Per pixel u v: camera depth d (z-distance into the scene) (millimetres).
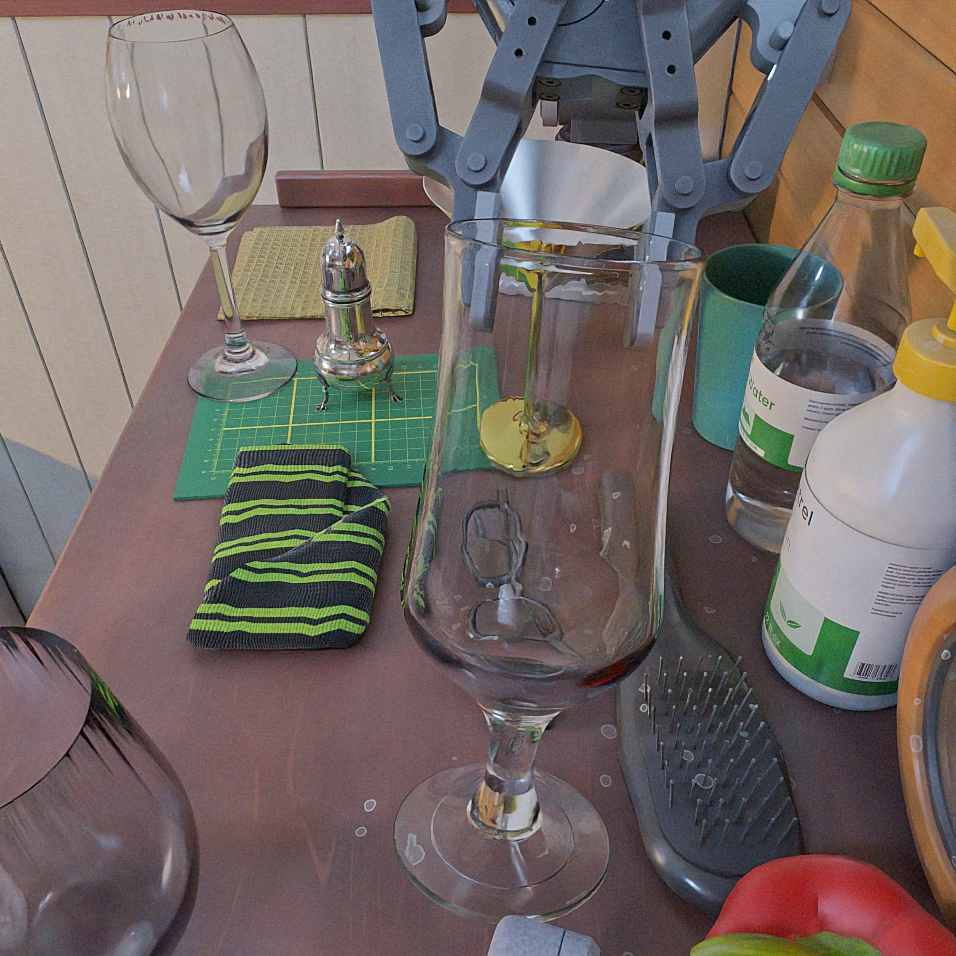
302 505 489
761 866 293
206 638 423
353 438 554
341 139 882
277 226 763
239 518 487
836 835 362
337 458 514
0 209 929
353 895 346
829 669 391
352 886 349
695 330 648
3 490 1170
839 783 379
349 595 432
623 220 458
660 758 364
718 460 539
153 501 516
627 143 646
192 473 531
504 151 260
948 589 320
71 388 1069
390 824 368
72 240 950
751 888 284
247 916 340
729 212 793
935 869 329
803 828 365
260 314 661
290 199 801
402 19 259
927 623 334
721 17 257
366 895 346
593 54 258
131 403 1083
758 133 256
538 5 252
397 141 261
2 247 959
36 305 999
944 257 307
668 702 372
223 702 413
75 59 837
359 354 552
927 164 466
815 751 391
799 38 253
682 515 503
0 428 1107
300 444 550
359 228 758
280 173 790
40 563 1254
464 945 332
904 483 333
